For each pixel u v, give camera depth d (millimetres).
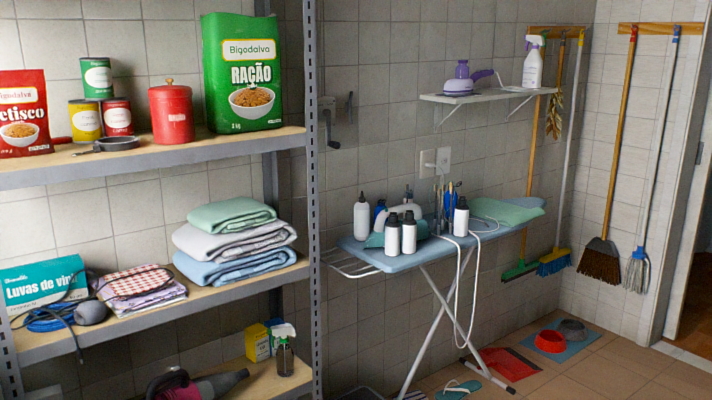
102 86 1430
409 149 2299
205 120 1723
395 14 2083
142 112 1601
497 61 2506
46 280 1460
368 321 2395
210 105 1554
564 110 2933
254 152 1524
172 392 1639
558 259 3152
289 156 1947
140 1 1528
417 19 2155
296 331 2158
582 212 3163
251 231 1643
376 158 2198
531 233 3023
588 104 3015
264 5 1737
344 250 2093
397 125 2224
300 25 1848
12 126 1260
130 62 1548
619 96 2873
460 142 2484
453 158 2481
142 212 1671
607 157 2984
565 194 3143
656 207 2826
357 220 2087
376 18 2033
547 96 2808
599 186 3052
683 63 2604
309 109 1598
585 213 3149
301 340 2185
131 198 1640
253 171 1871
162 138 1428
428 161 2372
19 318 1418
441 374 2766
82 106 1415
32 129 1284
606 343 3040
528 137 2792
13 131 1262
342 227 2175
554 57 2765
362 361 2433
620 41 2817
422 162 2351
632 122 2844
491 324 2996
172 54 1613
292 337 2153
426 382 2704
